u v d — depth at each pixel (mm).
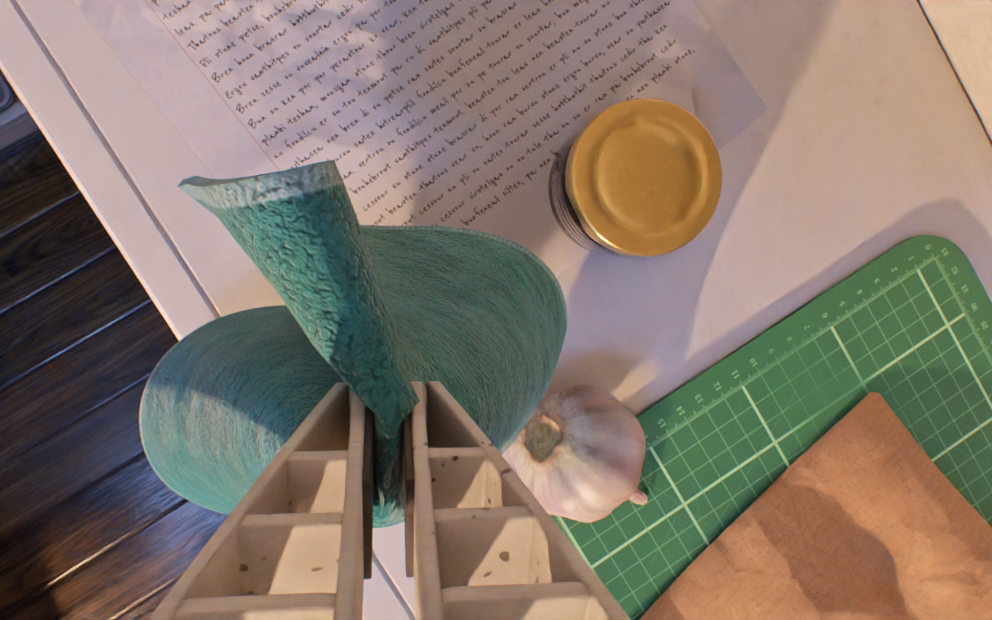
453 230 263
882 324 406
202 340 292
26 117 1084
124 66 351
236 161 359
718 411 393
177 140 355
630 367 390
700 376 391
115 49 350
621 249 340
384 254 229
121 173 352
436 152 372
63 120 348
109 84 350
